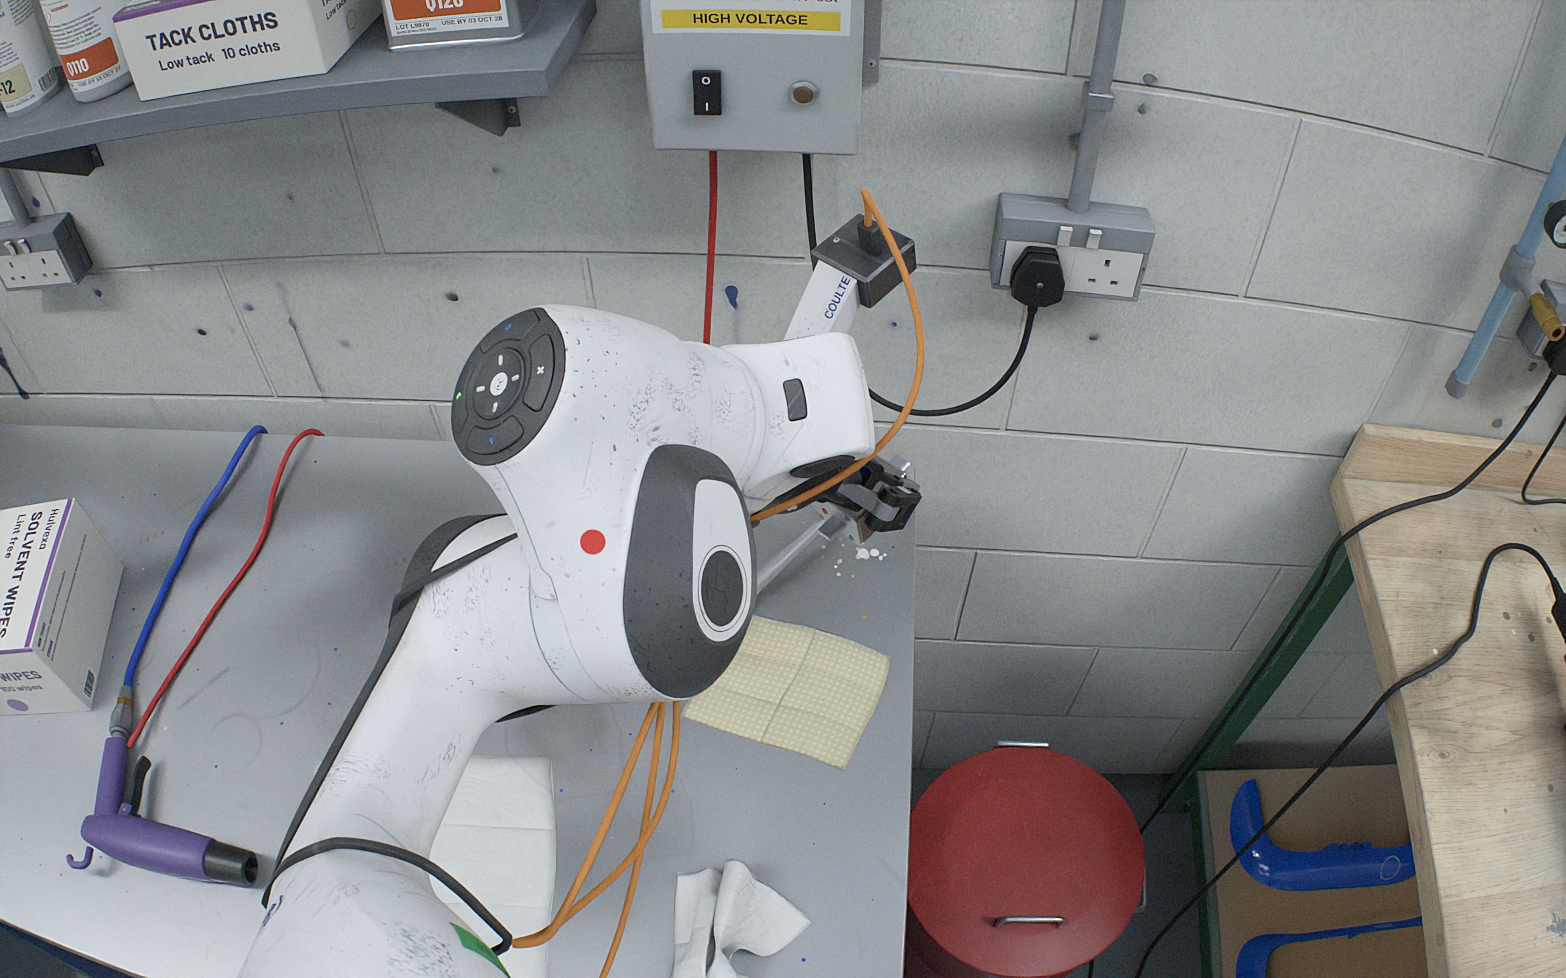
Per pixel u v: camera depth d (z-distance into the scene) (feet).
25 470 3.803
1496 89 2.319
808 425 1.659
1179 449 3.736
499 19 2.286
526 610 1.438
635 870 1.694
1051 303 3.011
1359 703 5.137
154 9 2.136
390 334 3.672
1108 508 4.046
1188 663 4.911
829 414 1.651
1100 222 2.867
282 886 1.103
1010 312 3.330
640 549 1.375
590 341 1.363
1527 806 2.639
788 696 3.093
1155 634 4.728
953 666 5.097
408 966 0.947
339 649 3.221
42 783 2.844
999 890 3.883
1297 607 4.138
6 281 3.358
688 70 2.466
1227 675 4.978
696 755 2.977
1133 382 3.503
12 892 2.570
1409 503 3.385
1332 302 3.085
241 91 2.316
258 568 3.439
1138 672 5.011
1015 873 3.922
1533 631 3.080
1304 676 4.940
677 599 1.373
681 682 1.424
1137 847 3.990
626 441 1.393
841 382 1.654
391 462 3.749
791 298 3.388
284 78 2.328
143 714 3.042
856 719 3.036
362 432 4.128
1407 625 3.145
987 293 3.280
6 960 4.297
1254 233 2.933
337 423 4.098
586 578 1.368
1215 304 3.179
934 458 3.925
